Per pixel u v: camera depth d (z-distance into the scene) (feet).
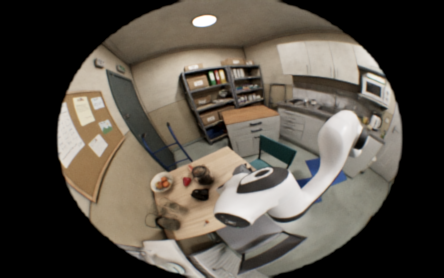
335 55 1.220
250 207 0.429
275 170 0.562
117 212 0.474
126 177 1.326
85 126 0.530
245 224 0.379
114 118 1.647
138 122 3.397
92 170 0.494
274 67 5.150
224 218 0.416
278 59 4.413
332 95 3.252
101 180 0.607
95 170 0.562
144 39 1.252
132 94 3.306
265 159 5.314
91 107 0.671
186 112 6.670
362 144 0.486
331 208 1.801
